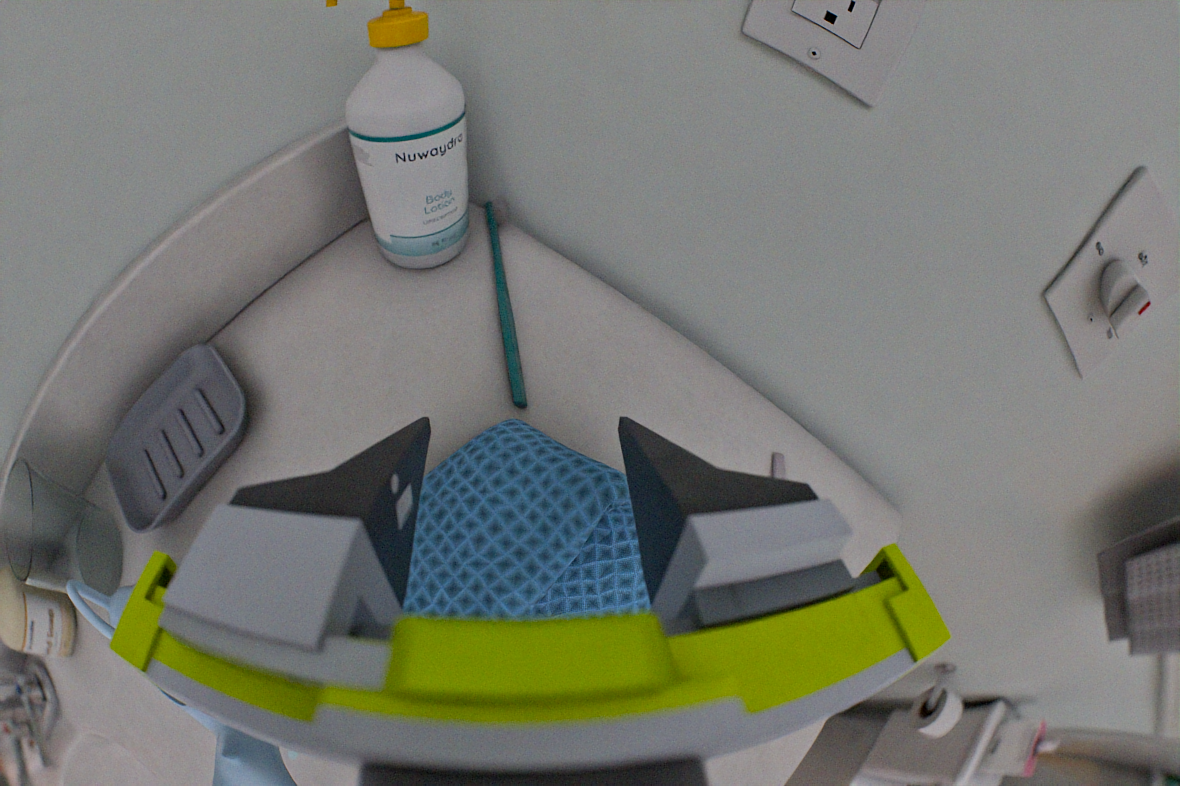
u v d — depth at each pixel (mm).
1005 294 106
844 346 206
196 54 107
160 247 158
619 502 155
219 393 209
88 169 88
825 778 493
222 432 197
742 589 68
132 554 153
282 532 64
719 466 234
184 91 119
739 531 70
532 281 284
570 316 273
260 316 245
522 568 152
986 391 141
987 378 137
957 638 257
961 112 74
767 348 251
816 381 238
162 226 163
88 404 147
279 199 216
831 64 105
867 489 237
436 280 275
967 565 208
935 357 161
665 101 176
